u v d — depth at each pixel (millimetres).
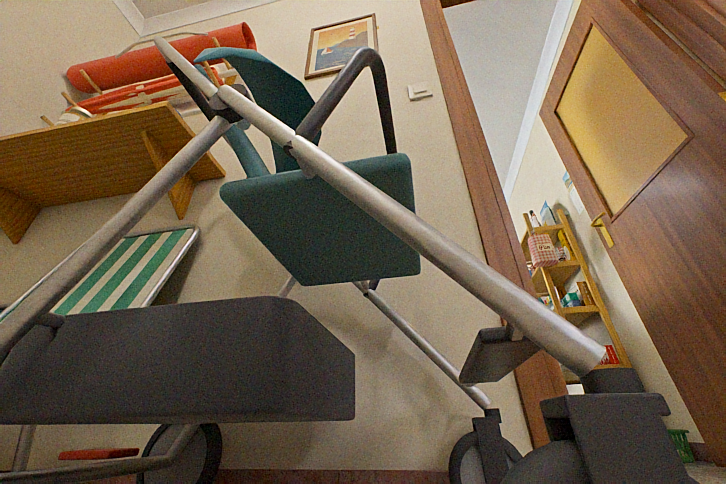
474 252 769
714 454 1126
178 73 828
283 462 621
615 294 1826
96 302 788
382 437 608
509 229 777
